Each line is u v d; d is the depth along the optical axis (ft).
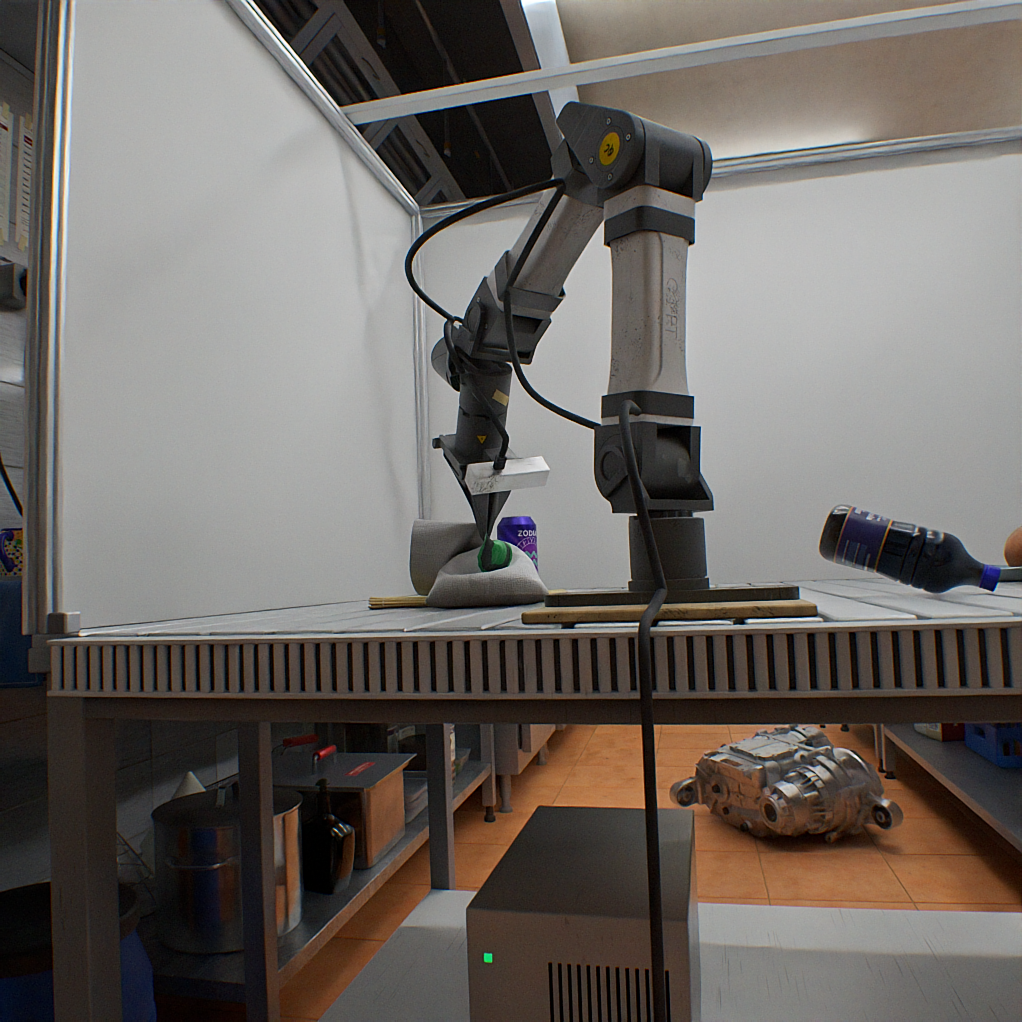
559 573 5.224
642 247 2.161
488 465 2.872
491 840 8.298
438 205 5.523
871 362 4.857
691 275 5.149
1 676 4.241
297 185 3.946
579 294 5.314
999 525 4.630
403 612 2.809
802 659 1.642
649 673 1.587
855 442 4.850
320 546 3.992
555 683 1.768
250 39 3.558
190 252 3.058
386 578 4.799
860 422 4.850
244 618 2.778
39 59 2.345
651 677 1.720
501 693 1.783
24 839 5.463
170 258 2.935
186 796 5.173
